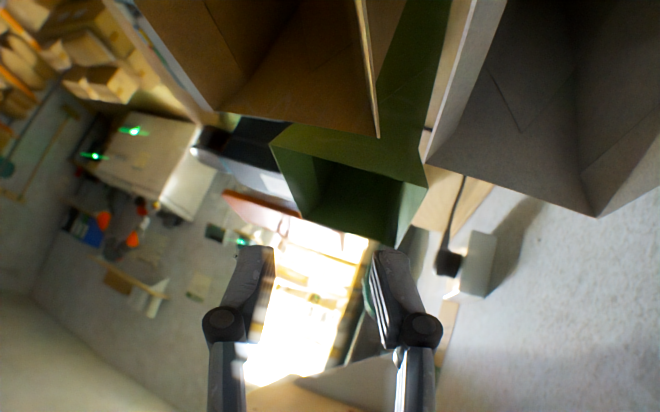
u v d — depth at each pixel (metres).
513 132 0.150
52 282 3.214
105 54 1.466
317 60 0.171
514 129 0.151
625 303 0.121
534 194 0.137
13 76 2.250
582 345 0.145
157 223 3.293
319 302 6.780
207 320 0.083
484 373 0.274
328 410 0.505
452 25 0.304
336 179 0.331
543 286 0.219
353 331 2.297
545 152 0.144
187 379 2.634
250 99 0.170
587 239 0.174
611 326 0.126
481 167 0.145
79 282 3.160
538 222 0.264
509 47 0.172
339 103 0.156
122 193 3.023
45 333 2.532
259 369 6.220
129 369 2.721
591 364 0.131
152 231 3.264
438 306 0.639
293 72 0.172
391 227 0.308
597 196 0.126
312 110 0.157
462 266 0.381
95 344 2.857
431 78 0.198
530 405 0.173
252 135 0.549
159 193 2.635
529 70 0.164
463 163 0.147
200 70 0.149
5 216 2.729
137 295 2.852
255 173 0.557
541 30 0.176
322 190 0.310
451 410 0.320
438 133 0.129
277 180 0.550
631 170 0.103
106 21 1.347
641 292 0.112
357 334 2.612
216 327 0.081
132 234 2.686
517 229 0.317
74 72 1.742
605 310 0.135
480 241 0.384
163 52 0.380
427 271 1.021
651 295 0.104
